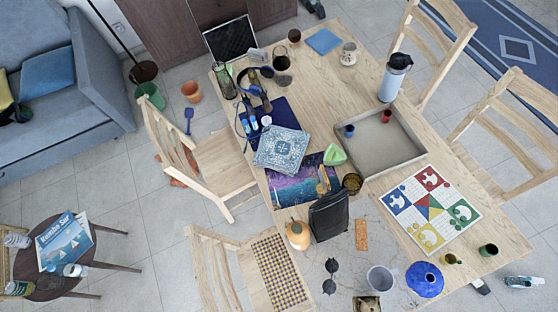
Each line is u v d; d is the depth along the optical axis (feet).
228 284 3.758
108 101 6.714
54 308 6.211
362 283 3.418
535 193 5.909
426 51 4.994
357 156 4.107
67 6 7.453
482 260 3.361
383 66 5.925
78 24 7.103
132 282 6.225
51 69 6.748
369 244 3.591
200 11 7.594
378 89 4.551
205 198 6.828
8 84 7.060
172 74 8.680
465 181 3.769
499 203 4.512
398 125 4.228
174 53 8.324
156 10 7.143
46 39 7.205
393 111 4.289
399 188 3.828
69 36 7.373
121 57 9.146
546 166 6.107
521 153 4.012
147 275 6.245
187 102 8.142
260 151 4.222
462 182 3.769
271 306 4.324
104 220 6.934
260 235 4.793
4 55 7.110
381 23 8.439
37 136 6.671
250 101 4.484
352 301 3.283
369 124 4.298
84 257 4.881
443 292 3.278
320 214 2.940
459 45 4.252
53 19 6.923
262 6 8.244
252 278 4.526
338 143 4.244
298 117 4.527
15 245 4.859
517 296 5.212
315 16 8.922
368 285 3.221
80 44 6.762
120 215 6.934
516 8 7.988
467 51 7.595
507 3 8.106
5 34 6.763
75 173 7.622
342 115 4.437
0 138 6.549
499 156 6.328
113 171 7.491
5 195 7.621
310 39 5.143
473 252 3.409
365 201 3.823
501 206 5.889
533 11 7.891
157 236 6.588
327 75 4.801
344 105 4.509
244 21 7.823
